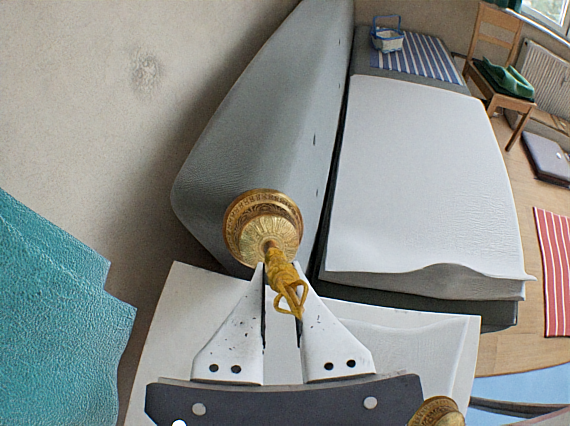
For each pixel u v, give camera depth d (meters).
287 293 0.113
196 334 0.336
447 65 1.185
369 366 0.101
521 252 0.603
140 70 0.392
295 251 0.208
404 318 0.314
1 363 0.062
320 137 0.565
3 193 0.103
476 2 1.042
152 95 0.444
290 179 0.347
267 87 0.392
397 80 1.107
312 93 0.420
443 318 0.302
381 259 0.637
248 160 0.312
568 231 0.948
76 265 0.177
